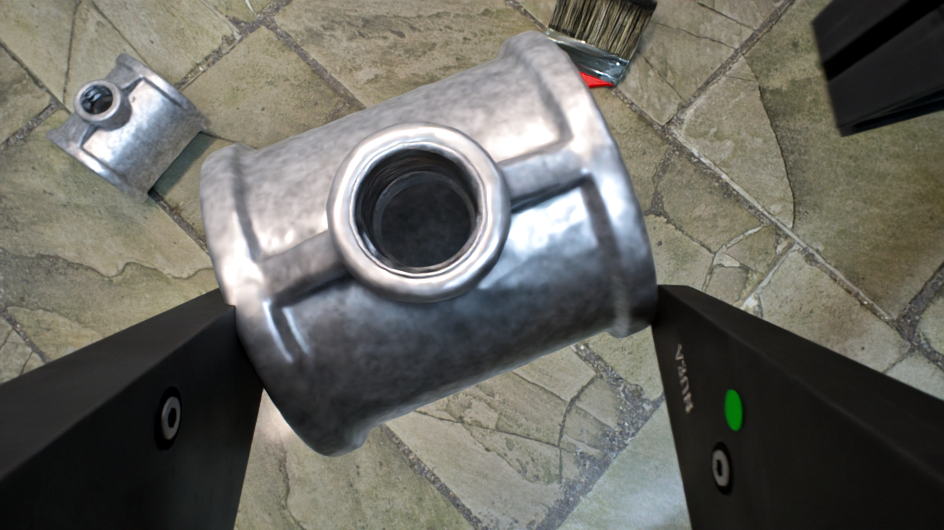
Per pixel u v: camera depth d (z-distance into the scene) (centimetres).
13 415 7.1
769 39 55.0
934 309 50.0
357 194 11.0
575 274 12.9
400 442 46.8
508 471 46.5
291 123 52.2
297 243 12.3
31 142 51.3
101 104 45.1
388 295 10.8
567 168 12.1
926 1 7.9
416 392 13.7
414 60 53.7
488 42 54.3
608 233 12.4
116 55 53.2
